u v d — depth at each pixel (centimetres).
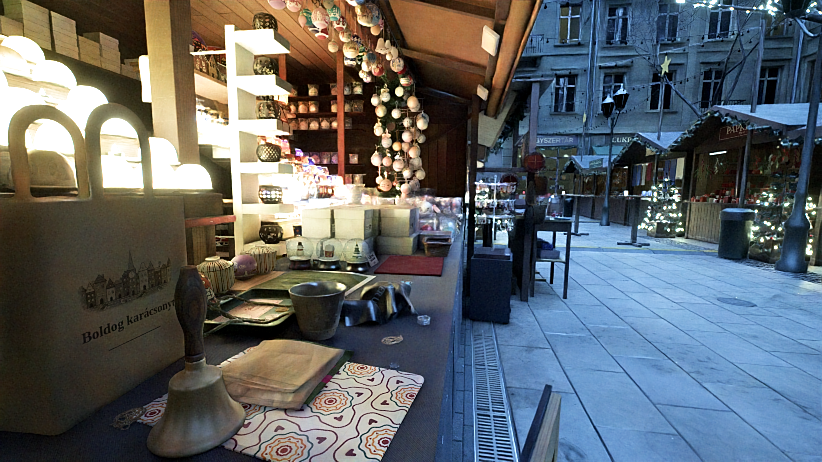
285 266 109.9
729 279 487.5
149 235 43.6
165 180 95.1
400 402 39.4
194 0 236.3
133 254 41.4
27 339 32.7
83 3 241.7
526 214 364.0
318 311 53.8
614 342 276.5
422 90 398.8
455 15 214.5
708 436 170.1
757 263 604.3
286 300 74.7
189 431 31.8
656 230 941.0
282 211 133.5
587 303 373.8
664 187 959.5
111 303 38.8
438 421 36.5
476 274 313.5
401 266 108.9
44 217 31.9
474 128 372.4
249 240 139.1
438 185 414.8
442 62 286.7
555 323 315.4
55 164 70.2
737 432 173.2
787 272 536.6
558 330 299.4
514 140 491.4
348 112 325.0
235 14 254.6
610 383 216.6
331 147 426.1
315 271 99.7
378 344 54.7
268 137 274.3
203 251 109.9
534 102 353.2
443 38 253.4
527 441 46.2
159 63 124.5
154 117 127.3
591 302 377.4
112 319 39.0
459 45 256.6
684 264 588.6
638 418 183.1
